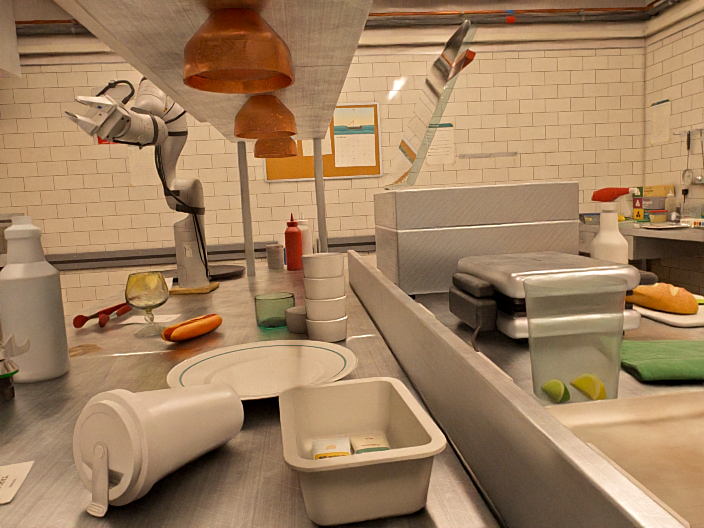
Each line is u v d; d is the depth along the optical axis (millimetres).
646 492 262
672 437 508
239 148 1874
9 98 3622
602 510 257
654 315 970
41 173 3692
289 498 445
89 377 812
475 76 3909
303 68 928
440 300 1274
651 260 4091
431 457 403
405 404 487
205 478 486
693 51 3529
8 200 3690
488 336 924
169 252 3810
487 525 394
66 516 436
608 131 4050
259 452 532
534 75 3950
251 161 3820
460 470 476
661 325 935
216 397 525
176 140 1521
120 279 3818
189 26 687
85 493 471
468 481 457
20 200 3698
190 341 1004
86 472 453
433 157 3941
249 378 747
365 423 547
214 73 657
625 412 551
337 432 542
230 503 442
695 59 3516
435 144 3933
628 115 4051
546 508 320
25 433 611
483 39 3837
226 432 524
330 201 3904
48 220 3729
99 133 1090
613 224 1232
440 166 3955
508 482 381
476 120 3944
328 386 542
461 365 481
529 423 338
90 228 3762
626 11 3970
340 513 397
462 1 3847
